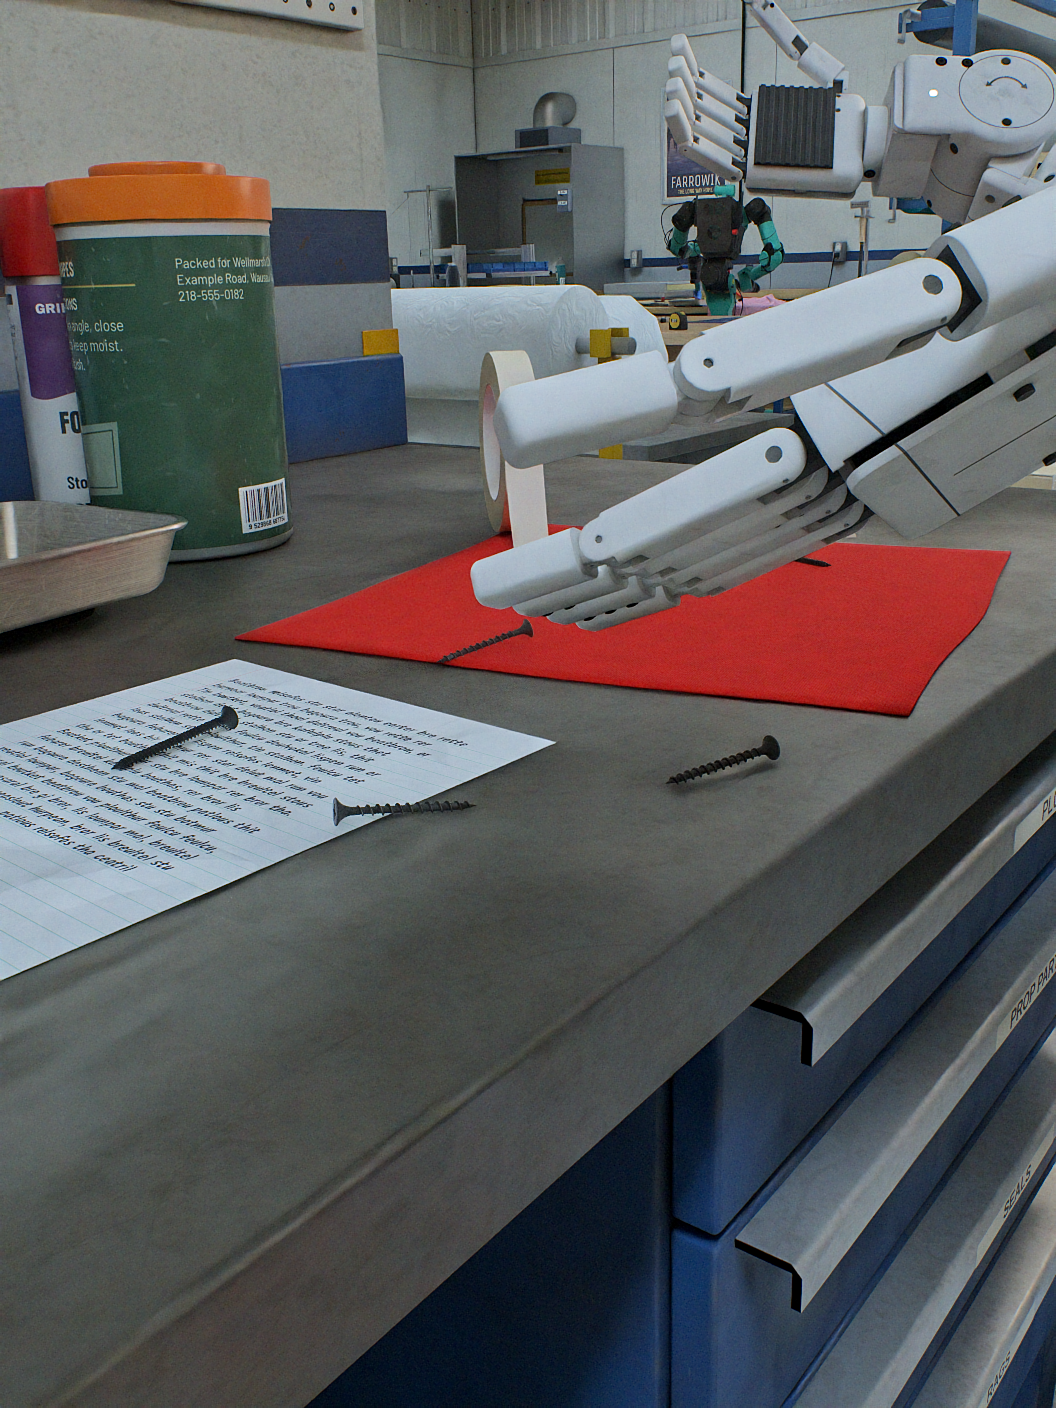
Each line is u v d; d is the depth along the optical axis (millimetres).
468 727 448
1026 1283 708
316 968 298
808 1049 393
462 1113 251
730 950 332
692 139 962
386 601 623
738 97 1002
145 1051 267
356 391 1142
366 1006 281
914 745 422
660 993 307
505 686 495
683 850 352
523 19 9250
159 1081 257
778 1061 435
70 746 442
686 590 366
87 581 576
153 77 967
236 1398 214
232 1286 209
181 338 692
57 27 902
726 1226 432
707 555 332
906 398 281
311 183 1100
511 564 323
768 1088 433
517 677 506
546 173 9270
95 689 507
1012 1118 665
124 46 944
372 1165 234
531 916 318
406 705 473
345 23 1086
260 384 727
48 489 802
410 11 9033
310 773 411
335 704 477
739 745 427
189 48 987
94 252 681
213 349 701
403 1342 533
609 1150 433
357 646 549
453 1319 508
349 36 1107
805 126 977
